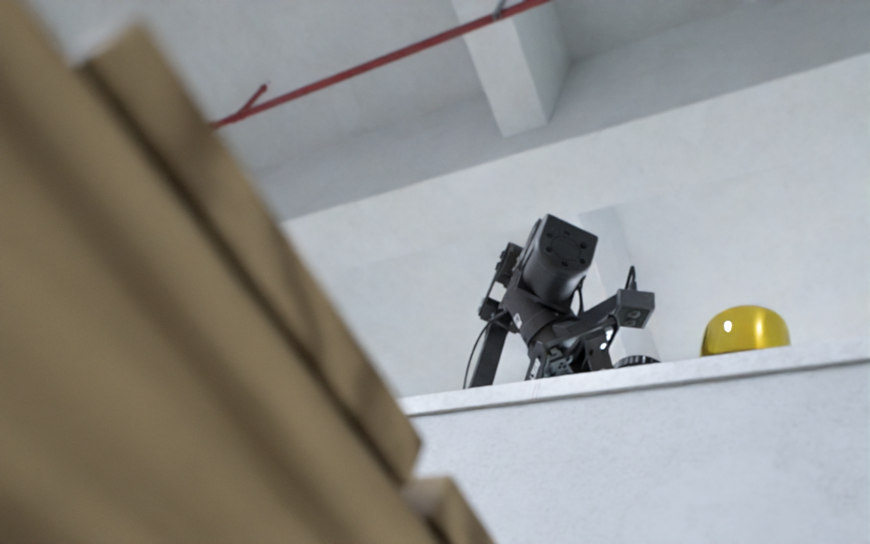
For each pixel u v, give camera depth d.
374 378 0.204
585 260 0.716
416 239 4.204
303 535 0.177
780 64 3.179
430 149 4.162
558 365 0.724
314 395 0.184
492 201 3.891
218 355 0.156
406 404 0.690
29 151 0.122
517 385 0.642
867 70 2.997
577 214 4.093
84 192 0.131
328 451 0.188
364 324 6.237
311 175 4.688
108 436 0.131
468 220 4.020
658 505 0.501
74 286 0.128
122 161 0.138
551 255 0.704
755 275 4.972
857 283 4.838
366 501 0.201
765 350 0.552
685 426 0.539
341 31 4.348
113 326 0.134
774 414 0.513
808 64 3.081
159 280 0.144
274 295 0.170
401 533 0.215
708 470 0.504
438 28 4.204
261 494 0.165
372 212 4.130
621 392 0.590
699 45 3.643
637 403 0.574
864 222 4.503
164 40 4.657
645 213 4.806
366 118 4.747
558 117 3.746
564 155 3.594
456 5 3.390
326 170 4.636
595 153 3.549
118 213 0.137
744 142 3.340
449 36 3.325
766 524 0.458
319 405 0.186
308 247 4.442
